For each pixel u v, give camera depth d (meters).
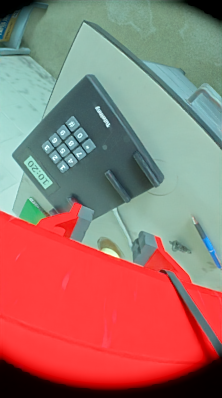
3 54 1.096
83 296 0.052
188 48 0.820
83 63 0.237
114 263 0.070
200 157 0.232
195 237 0.305
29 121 0.907
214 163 0.227
